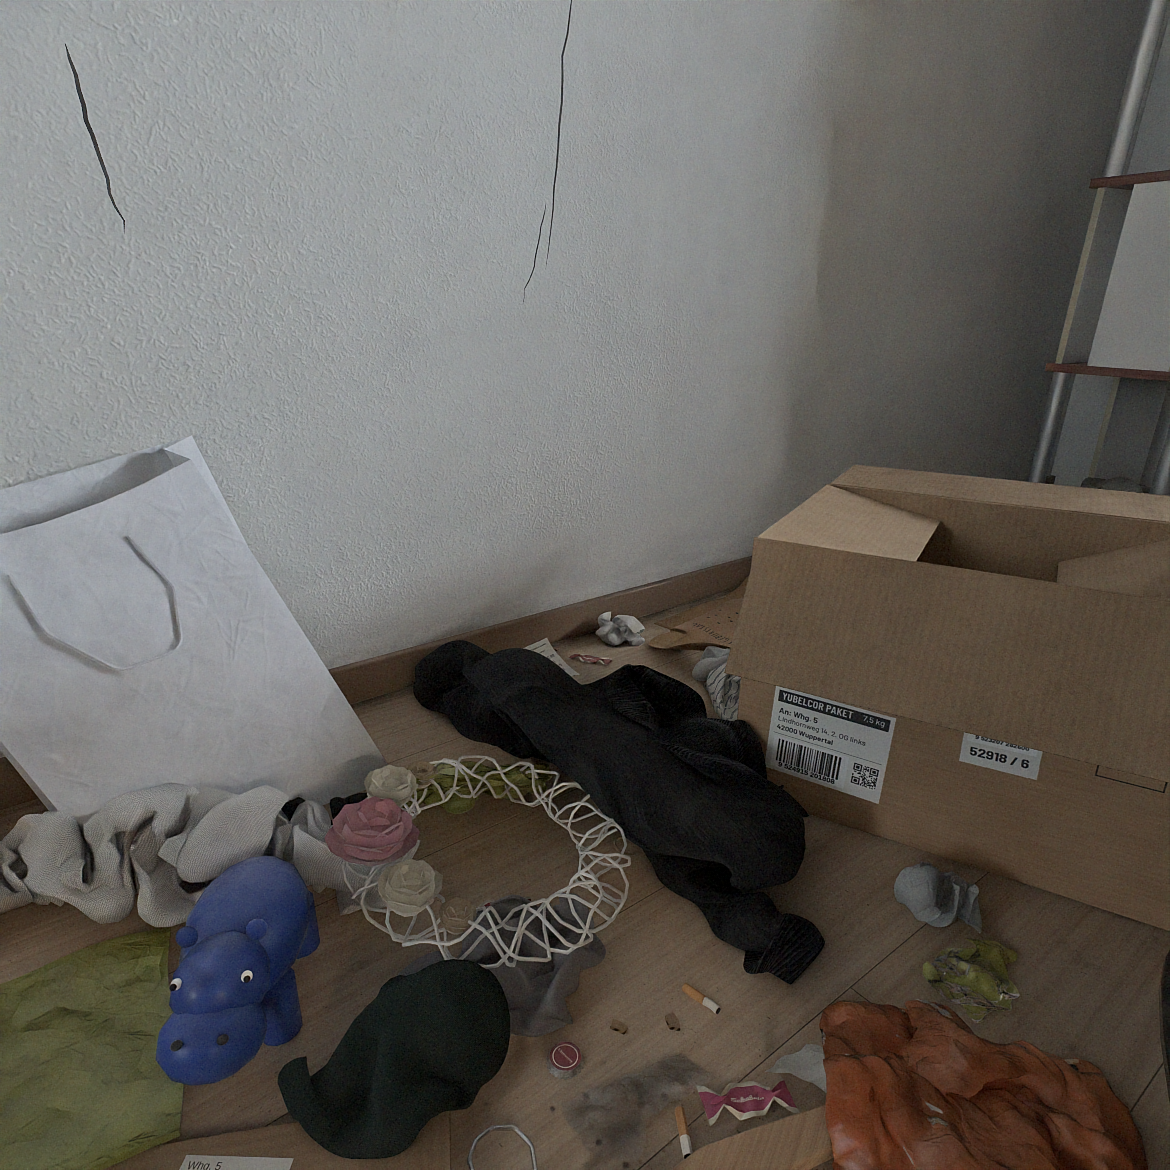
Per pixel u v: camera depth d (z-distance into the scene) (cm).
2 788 94.9
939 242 183.9
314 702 95.8
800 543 88.5
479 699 106.0
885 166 164.4
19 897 77.0
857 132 156.3
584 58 116.1
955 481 118.5
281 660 93.4
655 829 81.2
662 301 137.9
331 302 103.5
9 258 83.0
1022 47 181.6
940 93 168.5
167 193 89.5
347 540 114.1
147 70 85.7
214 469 100.4
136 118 86.1
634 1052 67.1
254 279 97.2
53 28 80.4
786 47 139.1
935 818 89.9
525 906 70.6
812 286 161.2
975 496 109.9
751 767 96.2
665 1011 70.9
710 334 147.3
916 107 165.1
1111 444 217.9
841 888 86.0
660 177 130.3
